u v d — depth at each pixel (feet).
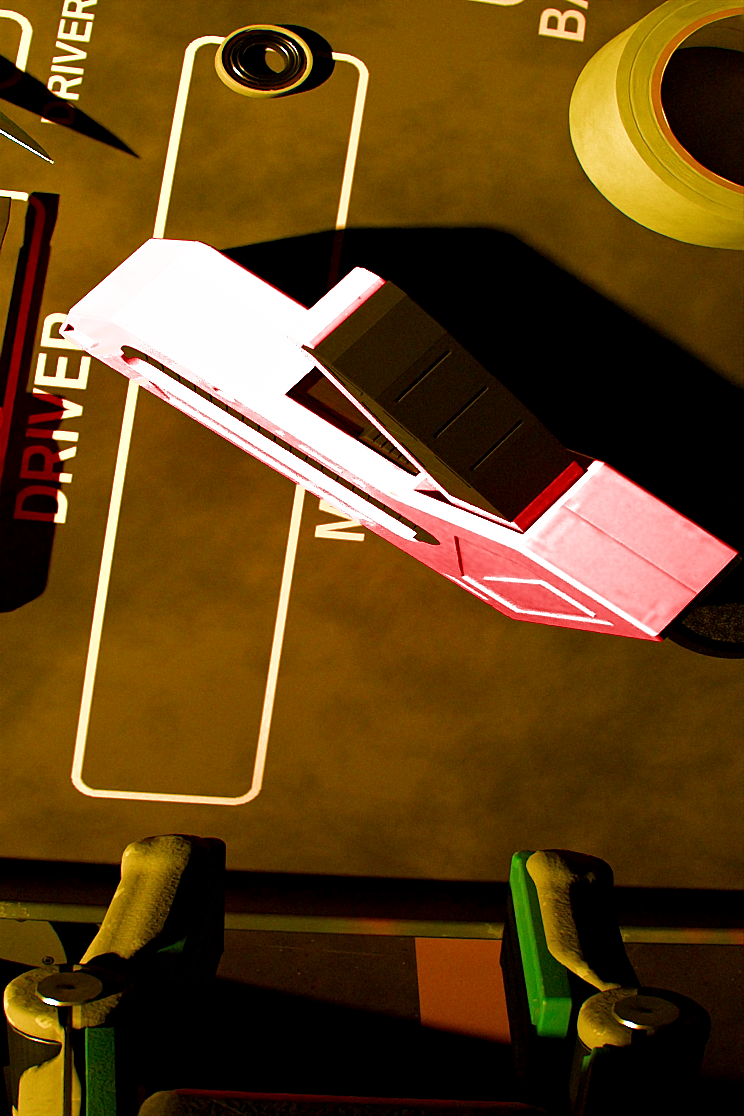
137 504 1.890
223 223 1.901
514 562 1.614
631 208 1.968
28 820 1.873
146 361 1.692
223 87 1.896
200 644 1.909
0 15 1.839
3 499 1.859
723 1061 5.047
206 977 0.763
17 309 1.856
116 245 1.877
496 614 1.979
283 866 1.935
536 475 1.503
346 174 1.926
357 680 1.947
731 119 2.026
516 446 1.469
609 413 2.002
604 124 1.881
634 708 2.018
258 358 1.606
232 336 1.600
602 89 1.875
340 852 1.948
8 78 1.846
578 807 2.007
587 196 1.989
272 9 1.905
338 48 1.922
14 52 1.846
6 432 1.855
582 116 1.937
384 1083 4.826
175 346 1.589
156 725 1.901
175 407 1.879
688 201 1.860
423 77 1.944
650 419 2.012
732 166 2.027
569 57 1.981
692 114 2.015
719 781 2.044
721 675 2.040
